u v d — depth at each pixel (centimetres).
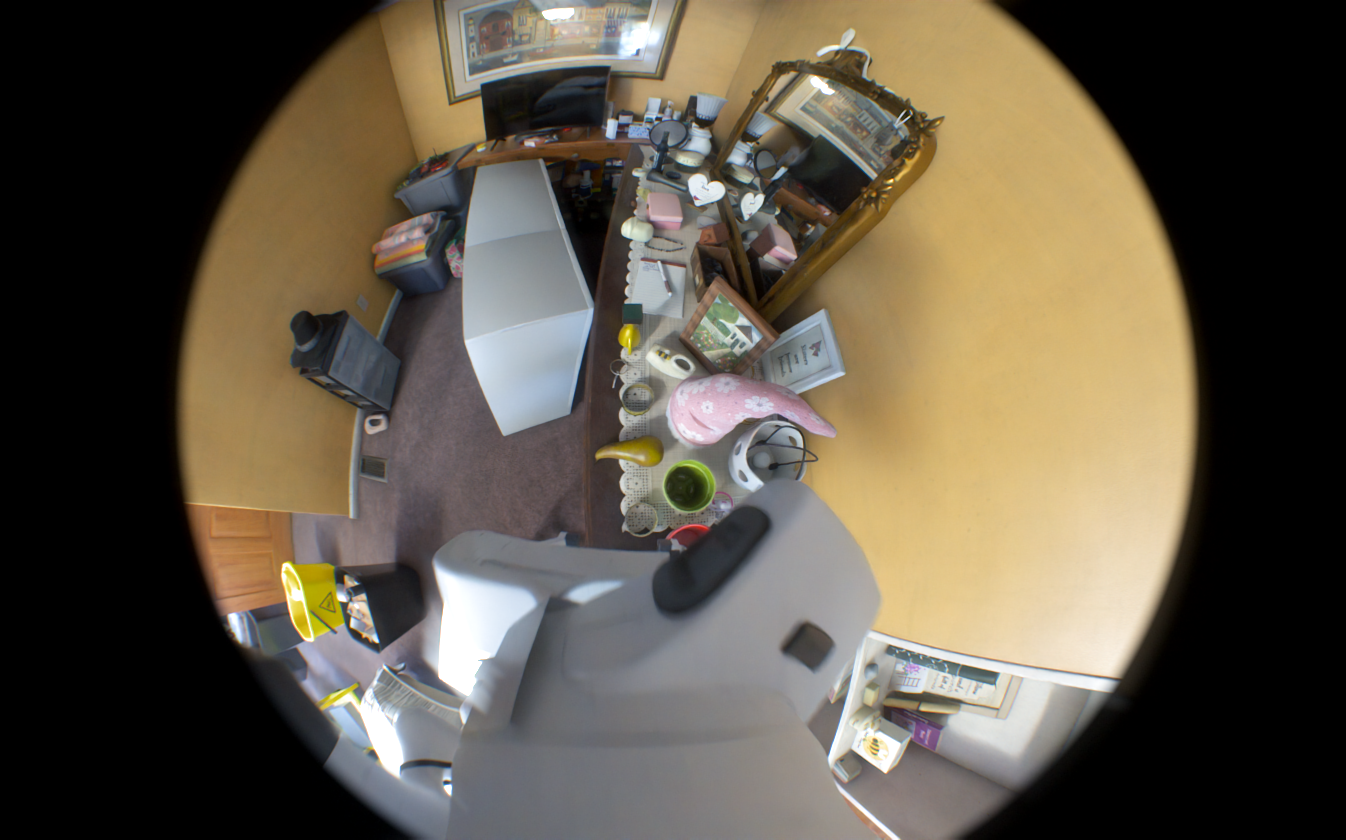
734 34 45.2
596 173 132.3
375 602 41.0
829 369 53.6
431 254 99.2
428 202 91.6
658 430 60.2
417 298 124.6
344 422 74.4
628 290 68.6
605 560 14.0
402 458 99.4
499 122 69.1
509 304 59.2
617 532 52.4
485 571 8.2
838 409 53.6
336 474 62.9
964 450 24.9
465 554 9.8
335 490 59.7
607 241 73.2
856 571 5.7
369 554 71.3
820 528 5.5
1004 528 15.8
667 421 61.2
